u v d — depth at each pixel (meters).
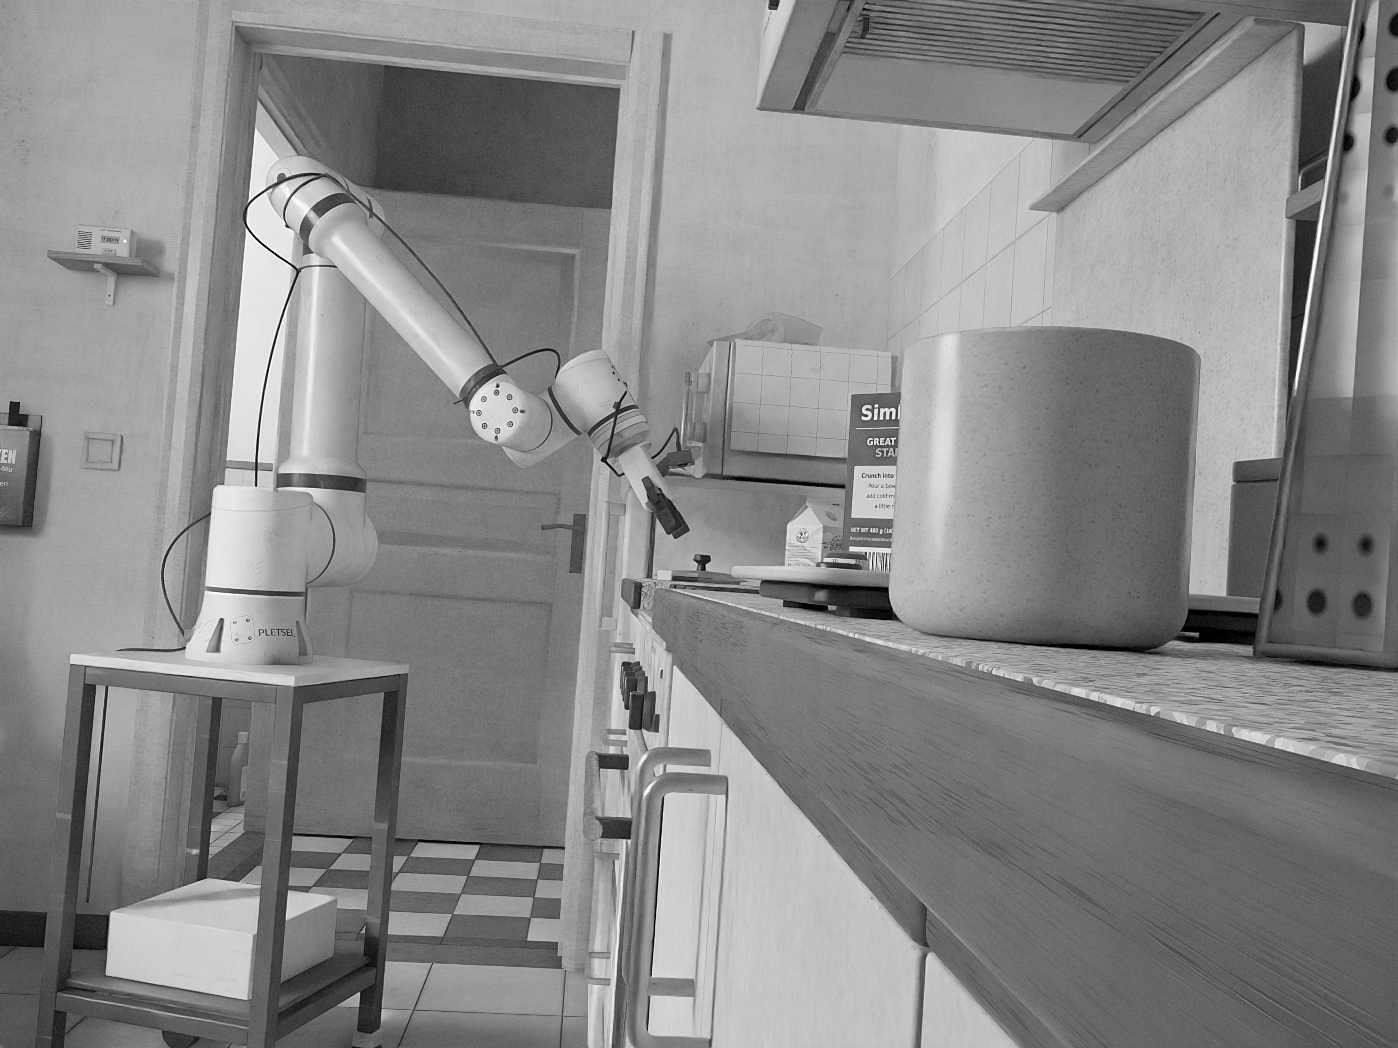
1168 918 0.109
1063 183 1.590
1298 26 1.131
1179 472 0.317
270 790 1.837
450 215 4.063
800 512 1.989
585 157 4.856
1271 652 0.318
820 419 2.343
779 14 1.482
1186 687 0.186
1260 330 1.151
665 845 0.992
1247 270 1.183
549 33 2.890
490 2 2.896
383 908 2.139
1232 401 1.193
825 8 1.375
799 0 1.361
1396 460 0.306
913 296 2.711
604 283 4.096
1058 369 0.308
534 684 4.034
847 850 0.329
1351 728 0.134
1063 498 0.306
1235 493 0.604
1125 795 0.119
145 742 2.755
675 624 0.759
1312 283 0.324
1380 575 0.305
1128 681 0.191
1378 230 0.316
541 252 4.095
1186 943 0.105
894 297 2.893
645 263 2.883
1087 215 1.597
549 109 4.851
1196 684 0.195
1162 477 0.313
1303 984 0.088
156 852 2.750
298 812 3.950
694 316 2.907
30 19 2.807
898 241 2.894
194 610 2.854
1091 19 1.358
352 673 1.996
